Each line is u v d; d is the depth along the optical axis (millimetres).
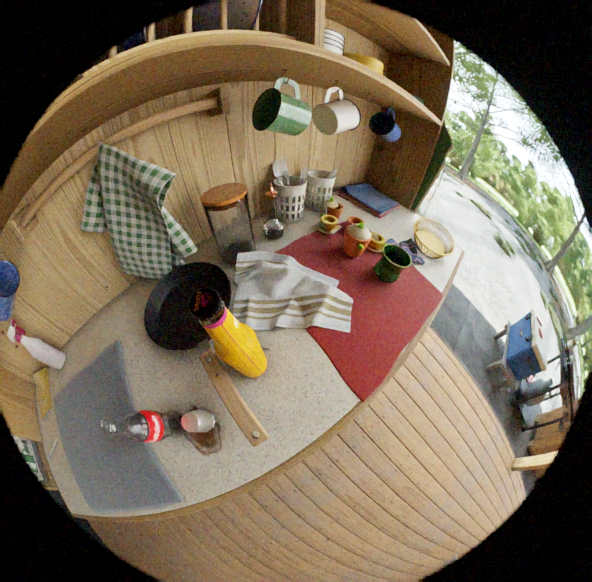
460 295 1517
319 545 424
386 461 793
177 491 166
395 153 535
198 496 171
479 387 960
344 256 468
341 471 793
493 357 1088
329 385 300
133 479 151
